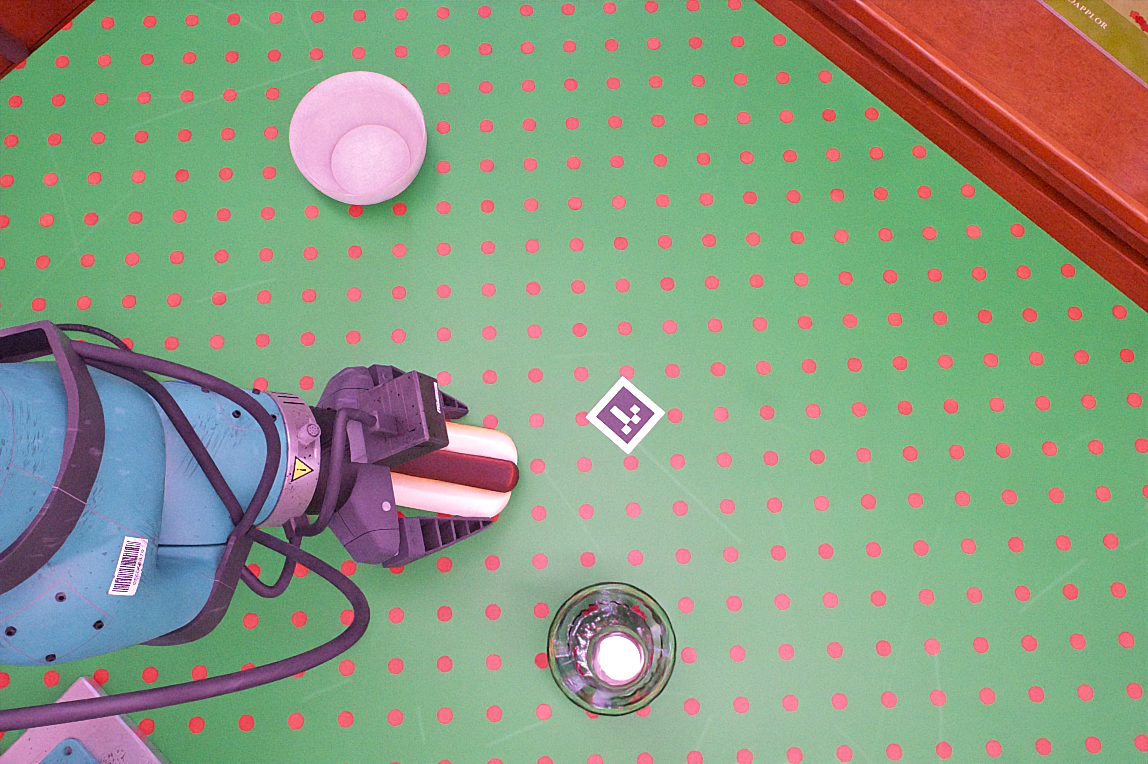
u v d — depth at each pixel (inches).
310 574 25.87
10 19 69.92
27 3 70.22
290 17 29.69
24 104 29.01
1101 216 33.29
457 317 27.50
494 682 25.24
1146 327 27.45
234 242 28.02
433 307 27.57
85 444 13.52
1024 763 24.80
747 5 29.79
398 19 29.67
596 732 24.96
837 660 25.37
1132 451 26.64
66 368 13.78
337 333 27.40
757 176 28.49
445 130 28.83
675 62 29.34
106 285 27.72
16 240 28.03
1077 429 26.78
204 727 24.99
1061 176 33.23
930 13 34.61
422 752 24.85
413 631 25.54
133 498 14.93
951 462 26.57
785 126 28.86
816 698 25.16
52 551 13.26
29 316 27.51
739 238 28.05
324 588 25.79
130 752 24.34
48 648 14.43
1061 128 33.59
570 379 27.09
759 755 24.84
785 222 28.17
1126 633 25.53
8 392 12.67
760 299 27.63
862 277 27.78
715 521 26.20
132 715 25.06
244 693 25.18
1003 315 27.52
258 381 27.08
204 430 18.26
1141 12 34.40
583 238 28.05
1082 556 25.99
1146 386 27.06
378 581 25.83
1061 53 34.25
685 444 26.68
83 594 14.39
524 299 27.63
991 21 34.54
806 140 28.76
